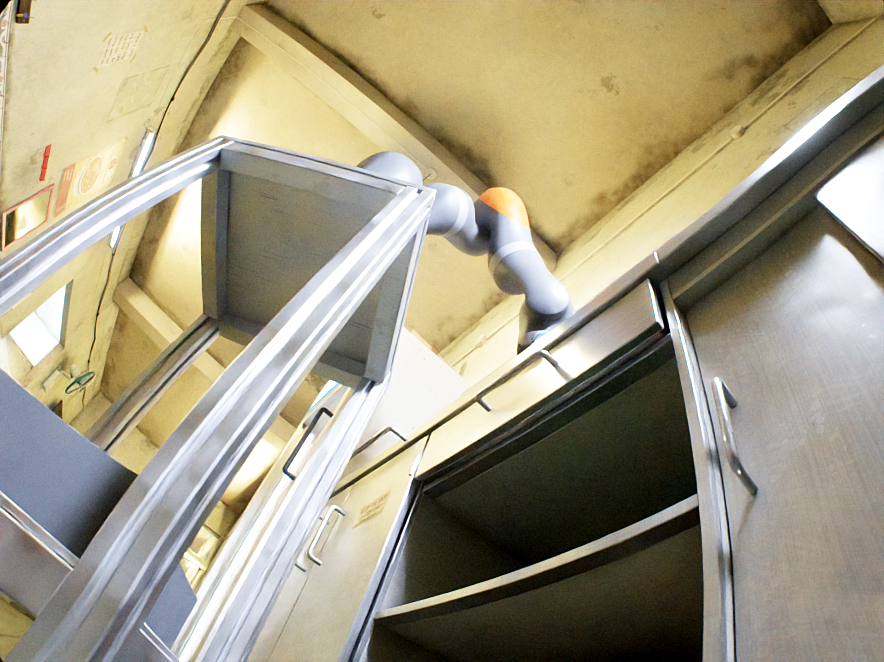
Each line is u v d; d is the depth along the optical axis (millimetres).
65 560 210
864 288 371
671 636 540
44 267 415
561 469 789
